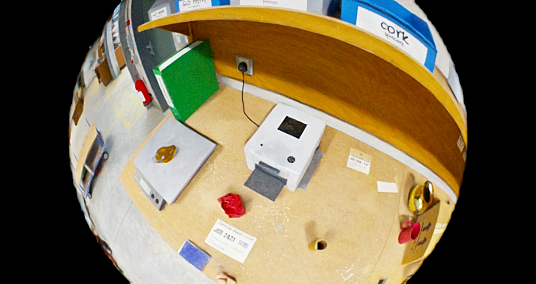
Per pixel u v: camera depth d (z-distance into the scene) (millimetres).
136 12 890
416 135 491
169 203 535
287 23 234
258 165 598
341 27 194
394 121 531
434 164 479
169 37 1153
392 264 369
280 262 467
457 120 119
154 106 2244
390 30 161
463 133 101
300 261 465
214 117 832
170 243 482
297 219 558
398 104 475
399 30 148
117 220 1186
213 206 587
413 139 513
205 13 281
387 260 395
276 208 585
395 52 168
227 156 708
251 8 237
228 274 434
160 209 543
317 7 205
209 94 903
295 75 656
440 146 409
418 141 498
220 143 745
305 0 203
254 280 424
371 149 711
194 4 291
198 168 632
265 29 558
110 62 2678
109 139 1900
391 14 133
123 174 637
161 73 570
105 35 1688
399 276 286
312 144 555
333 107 668
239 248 498
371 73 470
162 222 530
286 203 594
